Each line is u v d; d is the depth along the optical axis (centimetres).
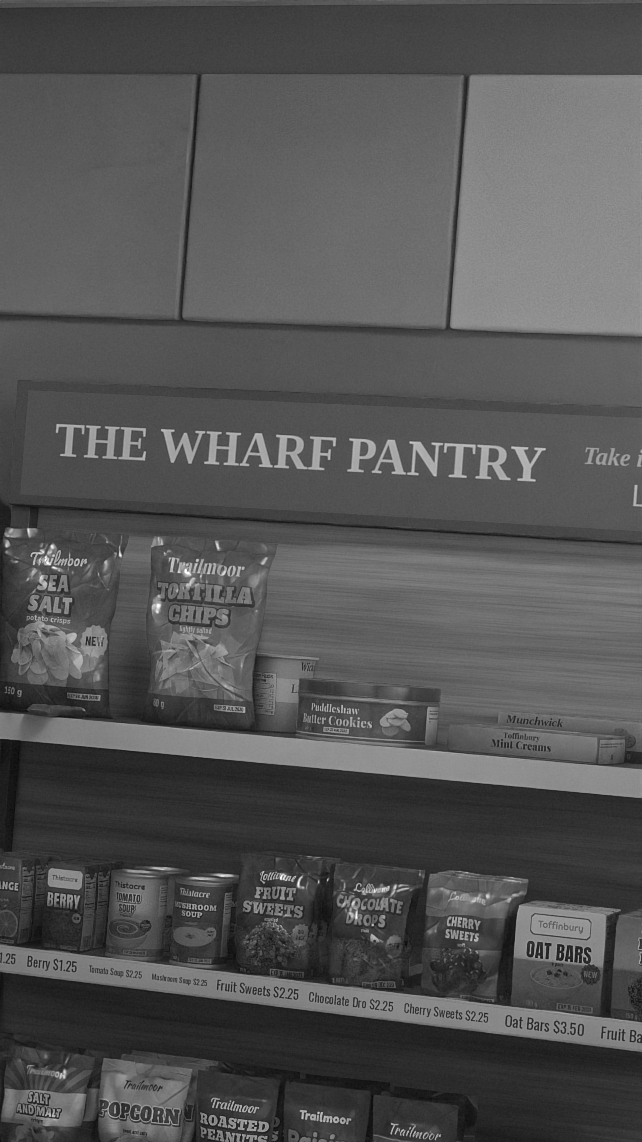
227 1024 370.6
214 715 354.9
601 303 359.2
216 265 377.8
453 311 366.0
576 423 353.8
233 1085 337.2
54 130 387.1
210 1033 371.4
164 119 381.5
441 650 363.1
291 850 368.8
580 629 356.9
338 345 373.8
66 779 380.3
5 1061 353.9
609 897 353.9
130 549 378.8
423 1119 327.7
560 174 362.0
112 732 348.6
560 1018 321.0
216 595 355.5
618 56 362.6
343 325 371.9
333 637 368.3
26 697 363.2
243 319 376.2
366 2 373.5
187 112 380.4
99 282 383.6
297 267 373.8
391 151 370.0
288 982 332.7
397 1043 362.5
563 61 365.1
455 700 362.1
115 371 384.7
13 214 388.6
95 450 376.3
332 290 371.9
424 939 329.3
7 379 390.3
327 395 365.5
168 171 380.9
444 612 363.2
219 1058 370.8
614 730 346.3
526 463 355.7
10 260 388.4
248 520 373.3
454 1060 359.7
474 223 365.6
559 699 357.4
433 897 329.7
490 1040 358.2
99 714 362.3
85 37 388.8
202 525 375.4
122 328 384.7
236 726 354.5
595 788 327.2
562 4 365.5
